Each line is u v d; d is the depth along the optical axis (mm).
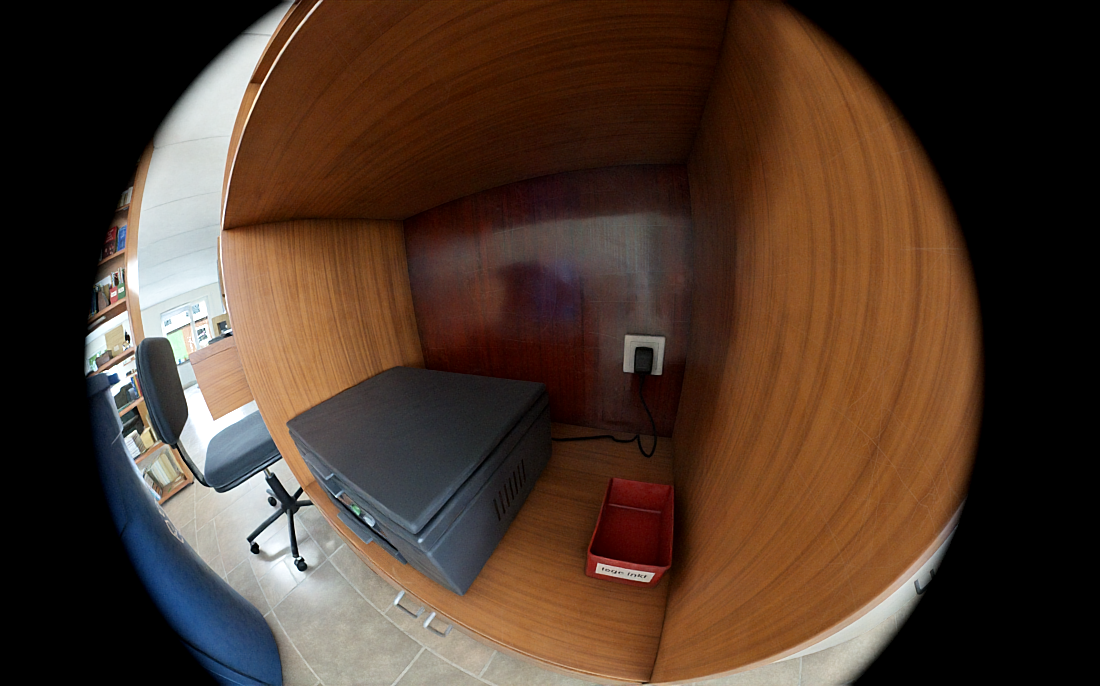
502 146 289
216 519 465
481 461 275
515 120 221
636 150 296
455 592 233
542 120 224
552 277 505
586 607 223
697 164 251
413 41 67
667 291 425
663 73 112
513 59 112
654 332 463
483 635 205
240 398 288
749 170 115
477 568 268
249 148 85
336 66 60
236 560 357
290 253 341
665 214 372
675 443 464
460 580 233
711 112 139
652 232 395
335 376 487
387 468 248
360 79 88
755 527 103
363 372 560
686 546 225
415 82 119
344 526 326
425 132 214
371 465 252
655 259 412
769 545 81
